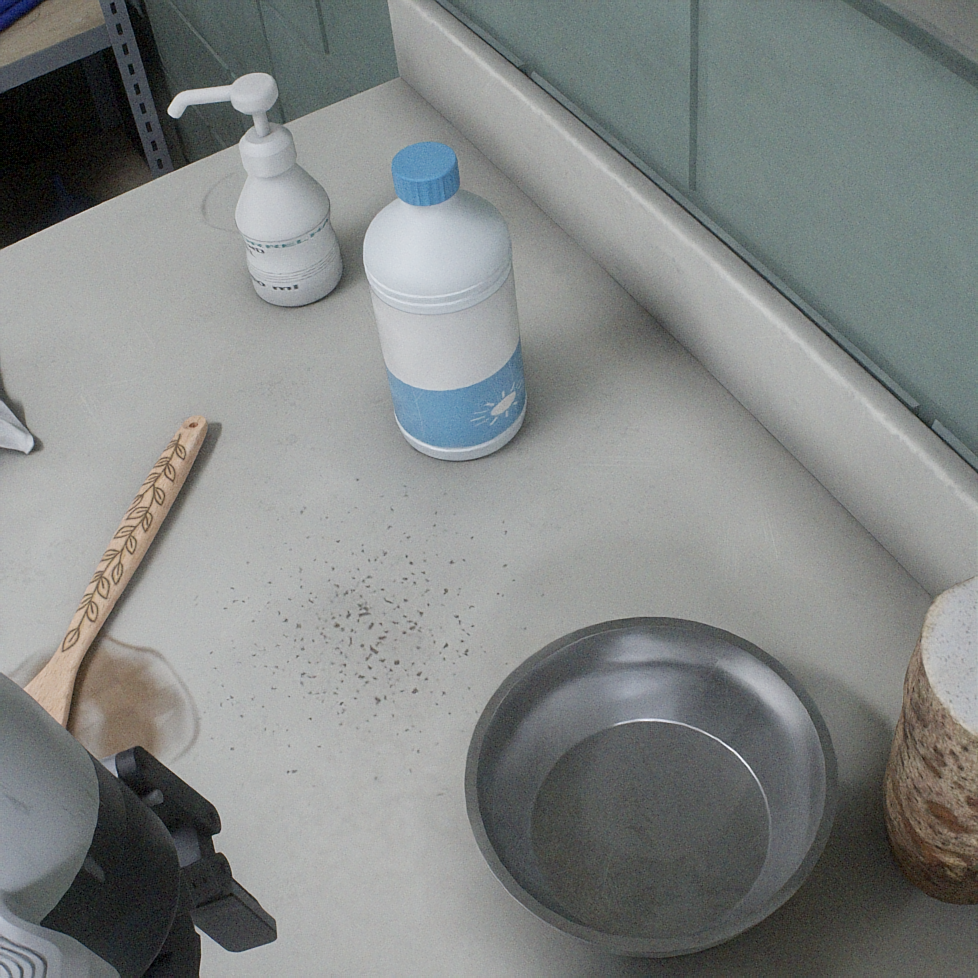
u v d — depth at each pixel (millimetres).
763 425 799
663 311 848
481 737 612
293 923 621
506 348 750
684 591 728
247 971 606
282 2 1339
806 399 738
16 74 1917
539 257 915
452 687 701
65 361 888
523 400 801
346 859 641
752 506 762
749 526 753
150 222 979
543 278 900
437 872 634
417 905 623
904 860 586
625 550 749
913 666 511
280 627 734
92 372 879
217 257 945
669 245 799
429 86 1027
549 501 776
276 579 755
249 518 786
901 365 677
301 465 809
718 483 775
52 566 774
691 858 624
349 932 616
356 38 1188
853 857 620
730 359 797
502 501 779
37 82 2358
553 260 911
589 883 620
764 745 644
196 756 685
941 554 682
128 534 767
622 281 881
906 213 615
